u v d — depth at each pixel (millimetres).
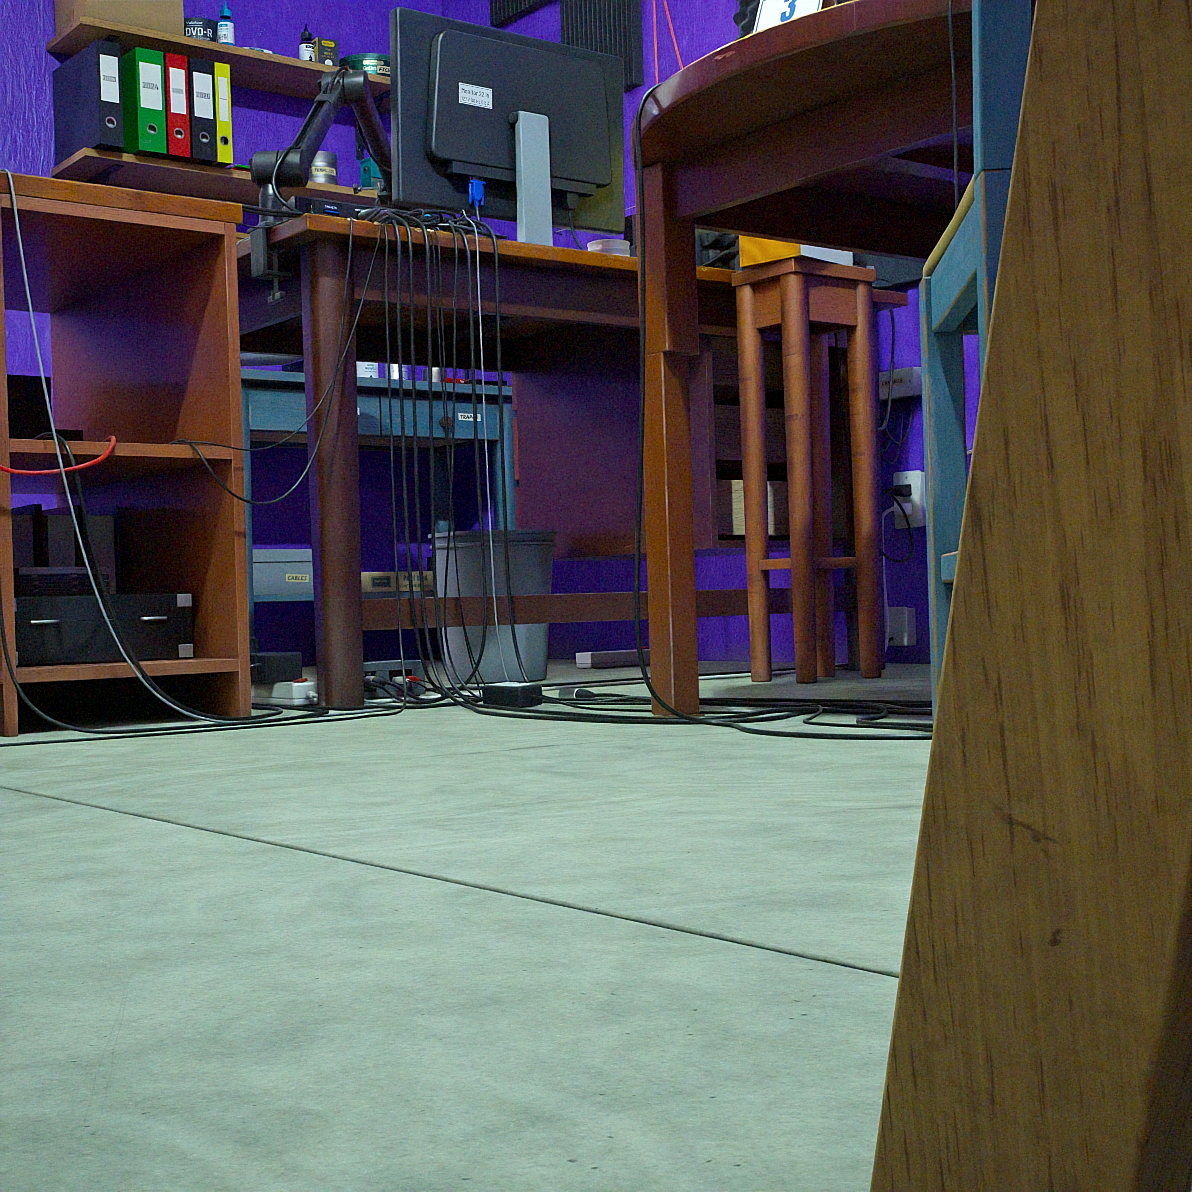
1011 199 344
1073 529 334
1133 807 325
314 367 2538
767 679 2952
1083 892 334
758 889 855
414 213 2670
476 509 4845
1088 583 332
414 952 726
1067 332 334
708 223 2141
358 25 4750
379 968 696
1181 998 323
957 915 360
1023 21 1074
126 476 2610
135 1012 633
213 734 2094
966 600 356
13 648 2178
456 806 1252
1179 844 317
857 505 2967
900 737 1695
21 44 4154
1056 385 336
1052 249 337
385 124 4798
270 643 4535
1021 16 1074
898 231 2366
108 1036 598
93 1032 605
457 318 3252
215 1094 521
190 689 2509
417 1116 492
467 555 3195
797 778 1370
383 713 2331
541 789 1349
